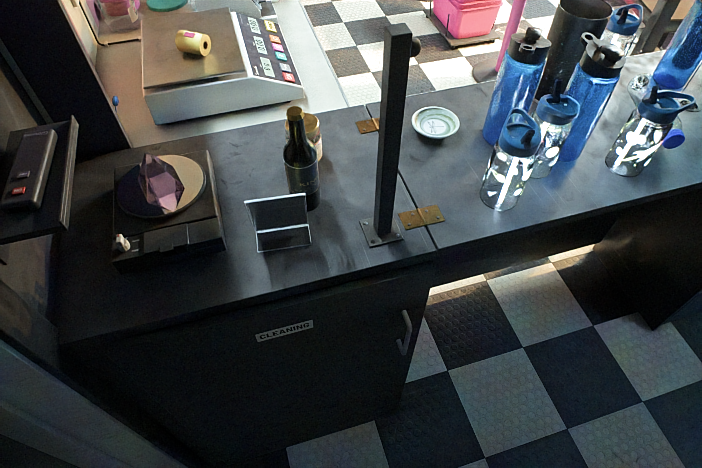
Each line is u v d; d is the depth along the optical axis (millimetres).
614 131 946
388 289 787
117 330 675
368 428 1498
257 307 732
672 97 777
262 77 1000
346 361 987
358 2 3208
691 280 1488
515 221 800
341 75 2677
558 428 1498
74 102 811
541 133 713
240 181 856
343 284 758
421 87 2610
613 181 860
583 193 841
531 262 1892
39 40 715
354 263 747
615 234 1779
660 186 853
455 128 917
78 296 708
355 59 2778
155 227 737
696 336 1693
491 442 1472
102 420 799
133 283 723
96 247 764
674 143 889
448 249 775
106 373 770
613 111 986
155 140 999
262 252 759
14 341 562
